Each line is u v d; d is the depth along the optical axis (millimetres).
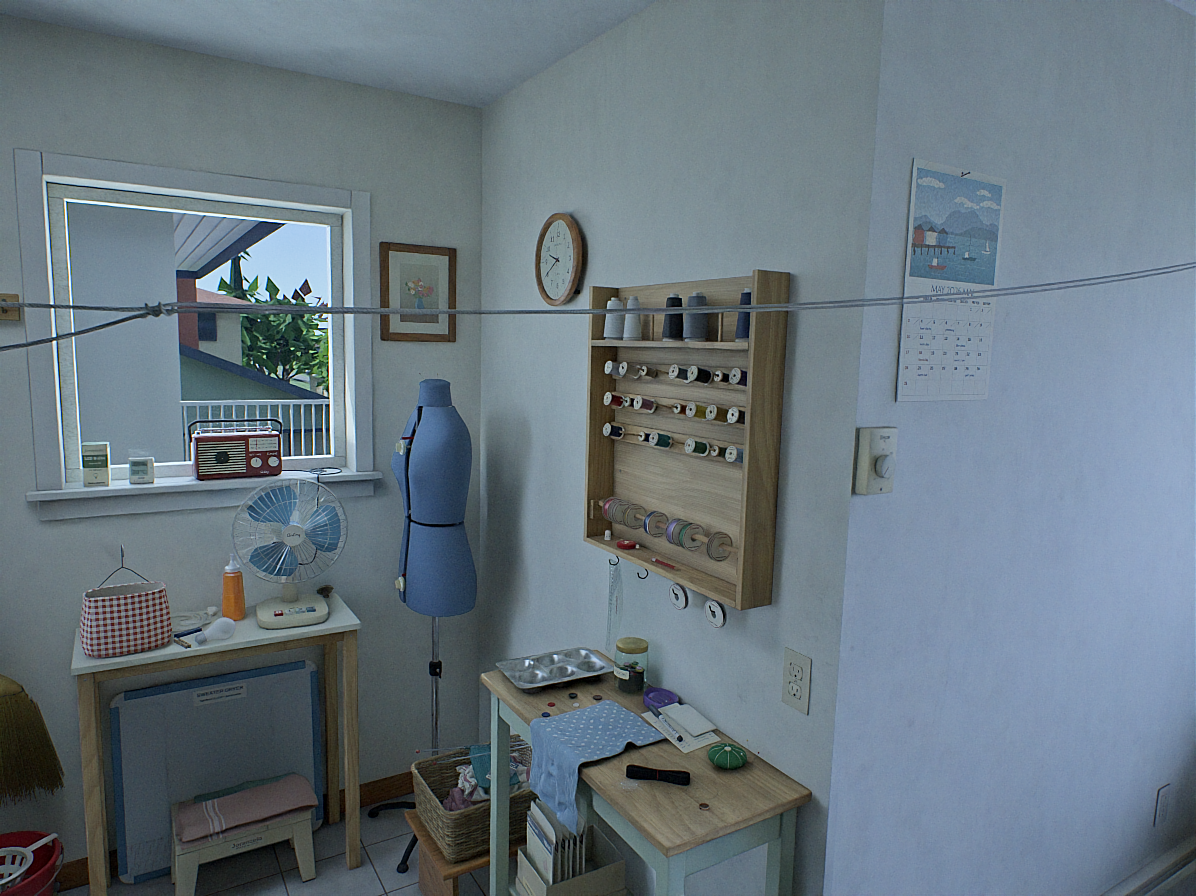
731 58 1617
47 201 2189
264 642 2210
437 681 2600
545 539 2438
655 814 1423
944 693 1636
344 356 2661
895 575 1500
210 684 2441
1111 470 1887
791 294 1504
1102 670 1991
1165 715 2225
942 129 1410
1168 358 1967
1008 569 1704
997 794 1798
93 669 1997
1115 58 1674
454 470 2372
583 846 1950
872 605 1475
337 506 2605
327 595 2549
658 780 1534
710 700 1775
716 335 1687
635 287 1941
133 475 2292
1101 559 1916
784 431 1537
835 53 1387
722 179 1658
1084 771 2009
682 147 1768
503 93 2530
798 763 1547
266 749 2537
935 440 1513
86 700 2007
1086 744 1996
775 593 1580
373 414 2629
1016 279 1586
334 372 2652
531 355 2462
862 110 1344
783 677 1564
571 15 1918
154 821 2377
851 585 1436
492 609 2822
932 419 1500
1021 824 1873
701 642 1793
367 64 2298
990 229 1517
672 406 1734
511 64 2266
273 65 2329
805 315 1476
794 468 1519
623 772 1561
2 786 2140
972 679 1684
